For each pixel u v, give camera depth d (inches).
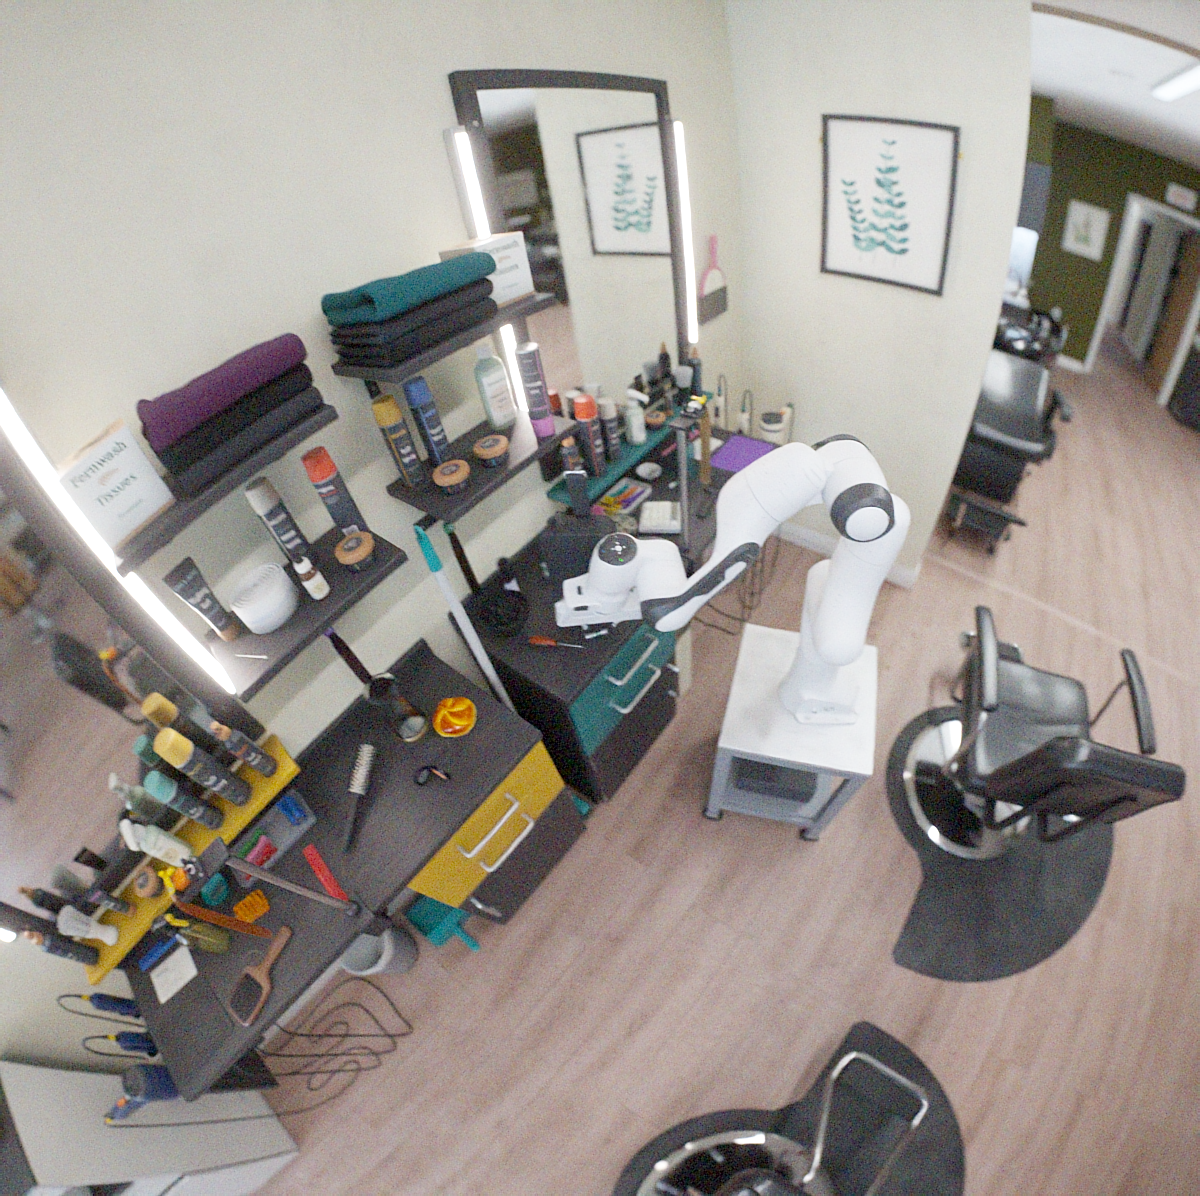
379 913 33.14
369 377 27.74
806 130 46.14
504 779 40.41
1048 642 73.02
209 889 33.30
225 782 30.64
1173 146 53.56
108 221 14.46
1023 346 98.70
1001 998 39.64
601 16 28.42
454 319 27.77
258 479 27.33
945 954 45.82
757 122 48.84
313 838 36.98
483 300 29.06
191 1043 23.58
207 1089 21.64
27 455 15.63
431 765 39.06
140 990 26.14
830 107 41.87
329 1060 45.34
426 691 46.38
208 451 19.81
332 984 53.33
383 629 43.91
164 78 11.81
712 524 56.79
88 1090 19.34
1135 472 101.81
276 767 34.70
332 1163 34.76
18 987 17.77
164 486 19.51
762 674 51.11
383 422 32.40
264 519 28.05
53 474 17.27
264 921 31.80
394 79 21.68
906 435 69.32
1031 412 86.83
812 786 54.31
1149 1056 24.40
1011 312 118.18
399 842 36.38
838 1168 30.74
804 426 81.09
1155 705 58.42
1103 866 45.44
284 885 25.57
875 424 71.85
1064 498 98.05
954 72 29.30
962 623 79.74
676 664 65.88
